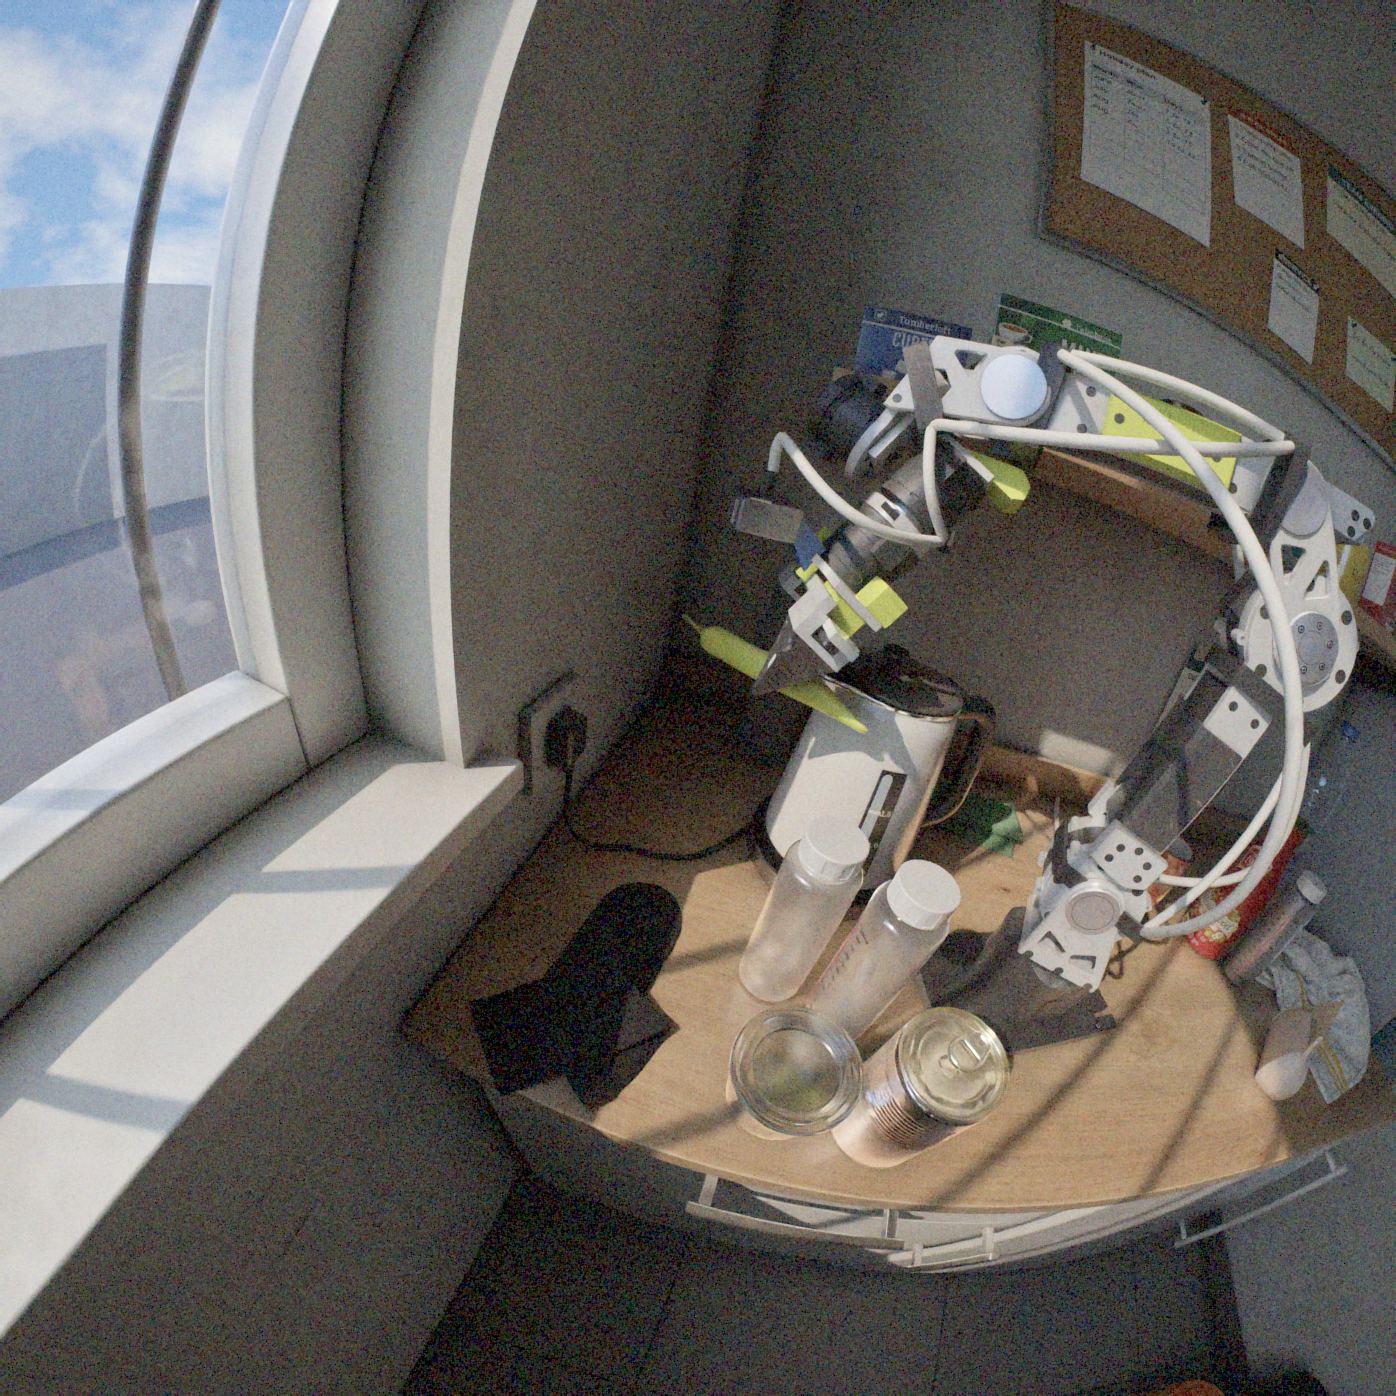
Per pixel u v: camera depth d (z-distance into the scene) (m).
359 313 0.189
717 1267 0.576
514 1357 0.343
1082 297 0.386
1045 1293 0.408
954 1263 0.273
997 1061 0.204
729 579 0.688
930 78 0.294
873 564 0.311
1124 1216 0.224
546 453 0.291
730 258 0.482
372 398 0.209
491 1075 0.252
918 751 0.360
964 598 0.600
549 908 0.385
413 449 0.216
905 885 0.253
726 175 0.377
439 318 0.182
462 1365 0.299
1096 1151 0.204
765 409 0.575
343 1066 0.212
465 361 0.195
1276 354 0.280
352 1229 0.200
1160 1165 0.173
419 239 0.165
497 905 0.376
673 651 0.761
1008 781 0.664
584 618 0.428
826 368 0.531
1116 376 0.414
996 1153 0.222
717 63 0.246
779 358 0.541
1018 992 0.303
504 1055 0.265
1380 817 0.282
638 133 0.221
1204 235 0.256
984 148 0.330
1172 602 0.498
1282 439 0.122
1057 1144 0.218
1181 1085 0.232
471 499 0.238
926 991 0.343
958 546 0.576
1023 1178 0.200
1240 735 0.186
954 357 0.239
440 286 0.175
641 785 0.555
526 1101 0.252
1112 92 0.197
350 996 0.219
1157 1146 0.189
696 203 0.345
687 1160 0.226
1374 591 0.272
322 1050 0.195
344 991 0.214
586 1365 0.356
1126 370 0.173
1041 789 0.652
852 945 0.282
